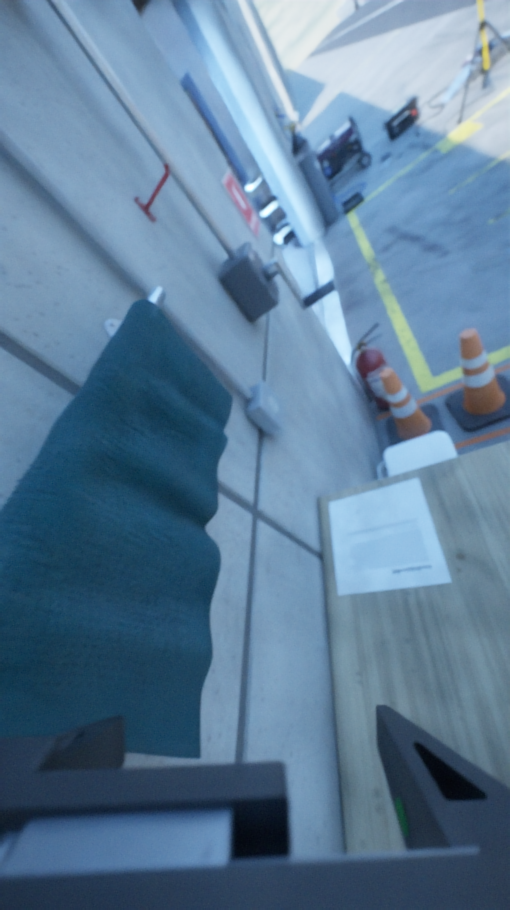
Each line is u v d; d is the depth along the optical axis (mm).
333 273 3292
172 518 272
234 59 2954
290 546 587
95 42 640
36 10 510
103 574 208
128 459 255
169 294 544
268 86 4658
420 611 516
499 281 1879
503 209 2200
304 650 510
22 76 431
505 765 380
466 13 5568
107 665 191
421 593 529
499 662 430
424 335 2018
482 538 518
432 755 96
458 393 1621
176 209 682
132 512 234
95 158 504
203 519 310
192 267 650
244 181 4760
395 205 3255
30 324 317
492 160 2608
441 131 3538
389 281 2584
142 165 624
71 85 519
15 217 345
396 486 659
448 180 2870
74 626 178
